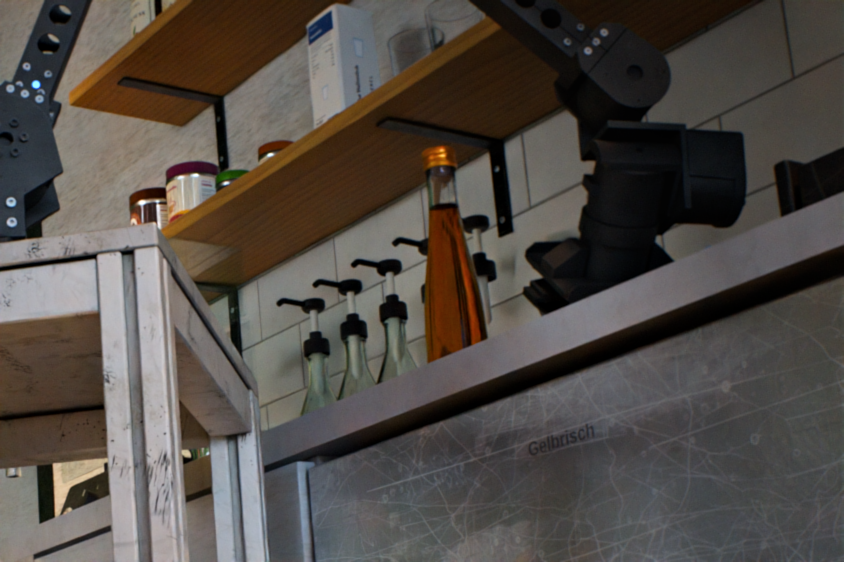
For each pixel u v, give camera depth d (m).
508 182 2.181
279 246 2.543
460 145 2.202
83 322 1.085
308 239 2.520
